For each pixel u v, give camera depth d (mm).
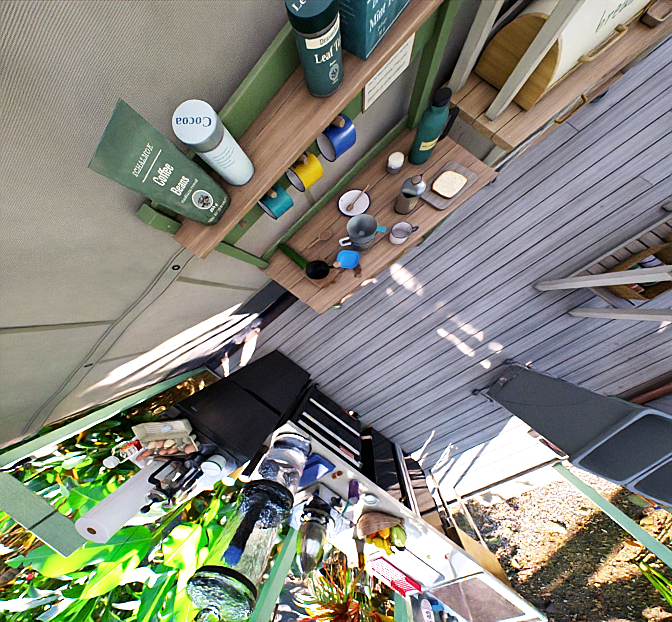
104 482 1518
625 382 1615
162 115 364
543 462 1848
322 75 358
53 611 1437
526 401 1342
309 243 933
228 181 443
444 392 1858
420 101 675
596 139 1350
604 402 1004
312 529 1060
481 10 533
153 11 272
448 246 1613
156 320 910
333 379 2020
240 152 391
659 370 1562
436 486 1844
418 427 1968
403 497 1370
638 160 1339
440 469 2023
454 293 1676
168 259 642
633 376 1598
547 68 595
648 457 923
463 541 1393
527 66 566
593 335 1583
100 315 653
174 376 1792
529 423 1239
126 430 1896
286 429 1188
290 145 423
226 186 460
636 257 1194
